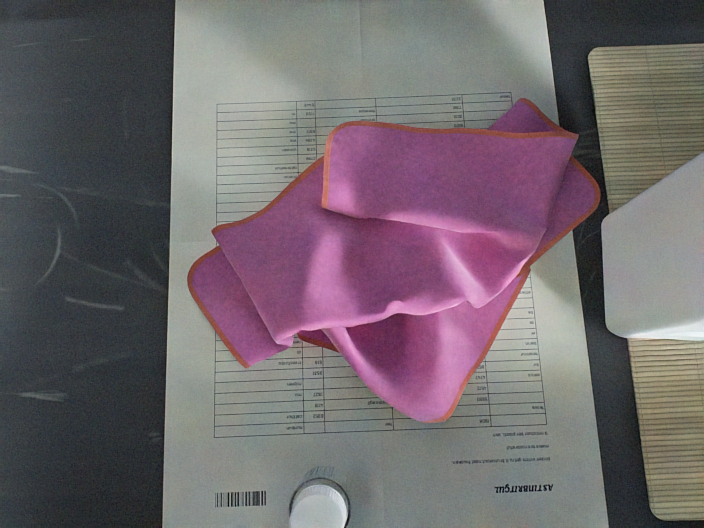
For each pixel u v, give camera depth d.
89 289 0.428
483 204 0.425
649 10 0.473
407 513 0.393
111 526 0.394
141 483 0.399
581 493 0.394
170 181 0.445
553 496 0.394
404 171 0.436
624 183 0.438
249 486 0.397
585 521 0.391
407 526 0.391
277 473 0.399
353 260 0.417
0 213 0.441
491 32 0.469
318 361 0.415
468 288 0.399
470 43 0.467
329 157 0.438
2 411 0.410
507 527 0.390
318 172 0.437
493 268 0.416
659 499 0.391
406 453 0.401
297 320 0.380
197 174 0.445
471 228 0.408
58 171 0.448
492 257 0.419
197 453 0.402
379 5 0.475
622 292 0.388
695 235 0.307
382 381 0.396
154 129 0.455
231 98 0.459
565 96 0.457
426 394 0.388
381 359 0.409
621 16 0.472
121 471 0.401
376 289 0.409
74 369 0.416
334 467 0.399
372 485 0.397
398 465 0.399
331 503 0.315
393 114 0.455
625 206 0.392
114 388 0.413
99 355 0.418
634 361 0.410
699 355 0.411
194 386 0.412
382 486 0.397
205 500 0.396
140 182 0.445
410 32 0.469
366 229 0.432
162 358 0.417
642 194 0.369
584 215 0.435
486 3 0.474
